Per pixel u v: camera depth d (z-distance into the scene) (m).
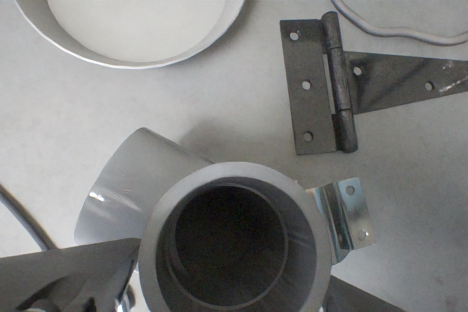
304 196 0.103
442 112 0.245
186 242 0.208
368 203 0.227
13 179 0.200
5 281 0.066
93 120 0.212
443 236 0.231
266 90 0.230
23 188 0.200
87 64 0.216
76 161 0.207
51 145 0.206
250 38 0.234
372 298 0.103
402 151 0.236
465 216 0.235
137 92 0.218
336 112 0.229
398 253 0.225
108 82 0.216
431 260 0.227
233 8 0.204
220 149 0.219
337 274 0.217
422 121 0.242
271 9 0.239
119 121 0.214
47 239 0.198
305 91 0.230
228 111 0.224
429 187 0.235
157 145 0.137
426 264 0.226
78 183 0.205
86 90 0.214
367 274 0.220
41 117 0.208
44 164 0.204
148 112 0.217
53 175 0.204
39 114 0.208
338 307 0.102
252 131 0.224
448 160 0.240
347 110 0.222
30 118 0.207
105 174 0.122
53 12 0.205
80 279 0.075
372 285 0.219
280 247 0.138
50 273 0.074
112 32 0.209
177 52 0.211
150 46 0.211
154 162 0.130
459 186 0.238
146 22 0.213
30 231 0.192
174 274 0.125
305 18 0.242
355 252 0.221
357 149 0.222
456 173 0.239
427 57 0.247
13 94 0.208
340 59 0.227
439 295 0.224
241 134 0.223
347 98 0.223
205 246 0.209
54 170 0.204
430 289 0.224
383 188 0.230
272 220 0.147
